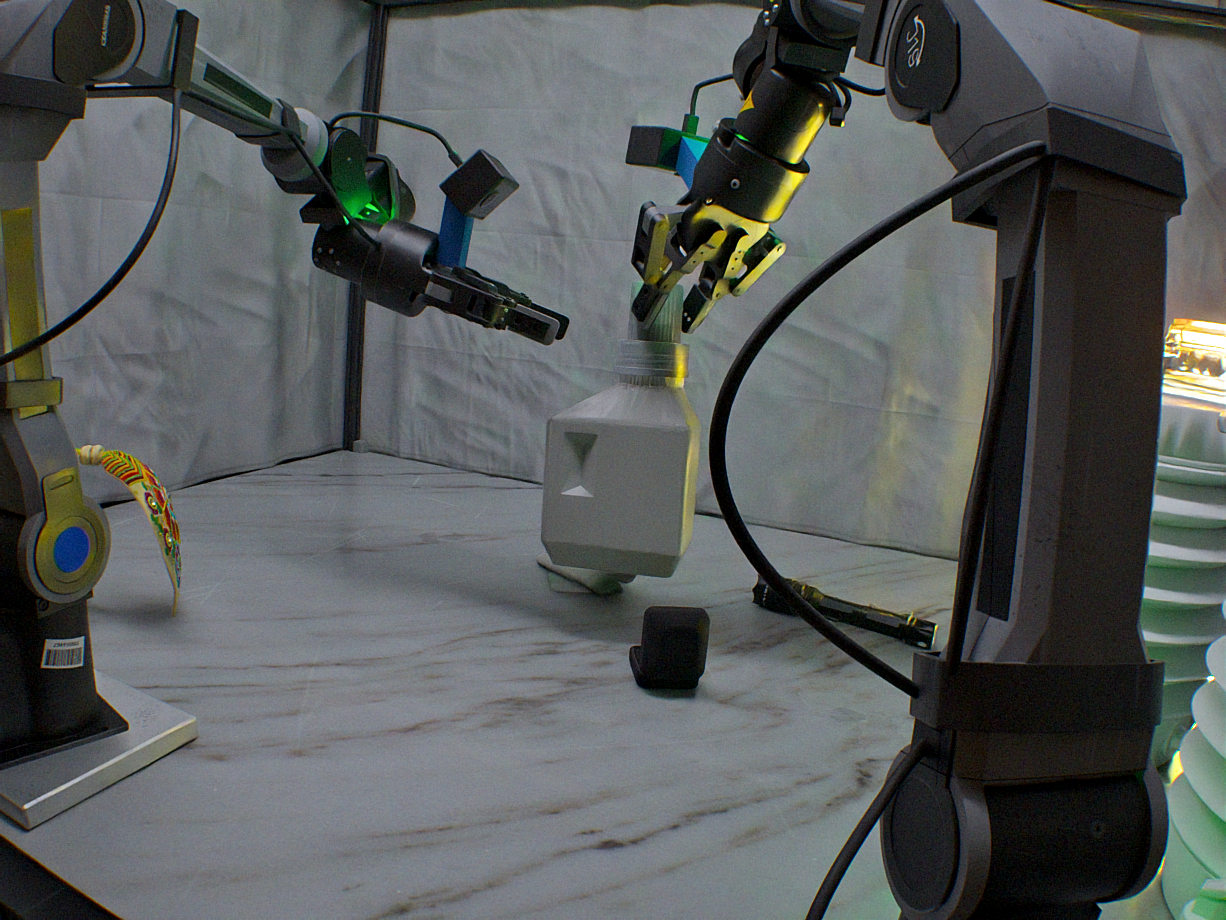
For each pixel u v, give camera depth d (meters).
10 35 0.353
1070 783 0.247
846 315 1.079
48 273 0.812
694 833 0.472
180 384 1.023
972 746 0.242
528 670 0.662
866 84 1.019
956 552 1.072
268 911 0.367
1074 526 0.240
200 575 0.772
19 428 0.397
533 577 0.871
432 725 0.564
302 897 0.381
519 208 1.211
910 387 1.061
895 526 1.100
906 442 1.076
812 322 1.089
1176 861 0.391
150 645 0.618
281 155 0.608
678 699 0.637
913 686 0.263
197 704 0.545
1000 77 0.254
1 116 0.352
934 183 1.007
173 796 0.442
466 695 0.611
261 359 1.153
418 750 0.531
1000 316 0.266
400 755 0.522
